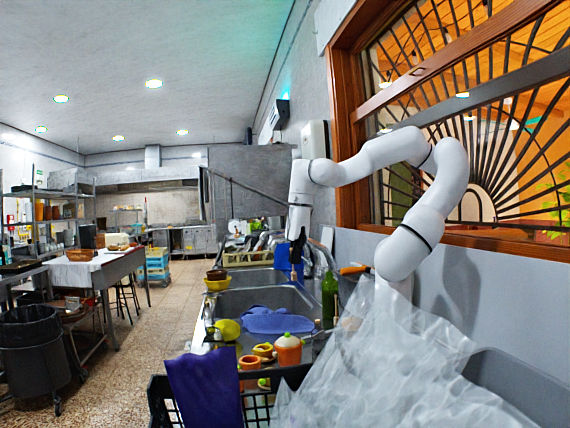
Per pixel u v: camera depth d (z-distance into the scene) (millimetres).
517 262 555
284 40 3103
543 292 468
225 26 2910
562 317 410
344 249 1658
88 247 2851
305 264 2020
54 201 6309
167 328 3259
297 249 951
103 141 7094
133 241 5539
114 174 7528
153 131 6942
